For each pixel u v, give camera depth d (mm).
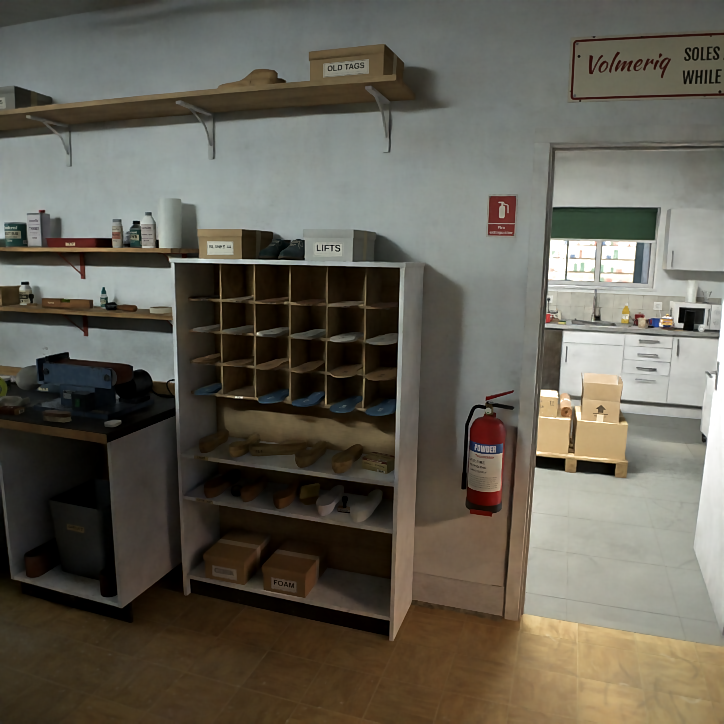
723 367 3051
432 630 2641
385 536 2832
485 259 2527
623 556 3318
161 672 2326
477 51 2408
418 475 2767
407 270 2339
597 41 2264
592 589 2981
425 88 2494
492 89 2414
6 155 3225
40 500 2889
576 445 4621
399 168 2579
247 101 2585
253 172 2790
